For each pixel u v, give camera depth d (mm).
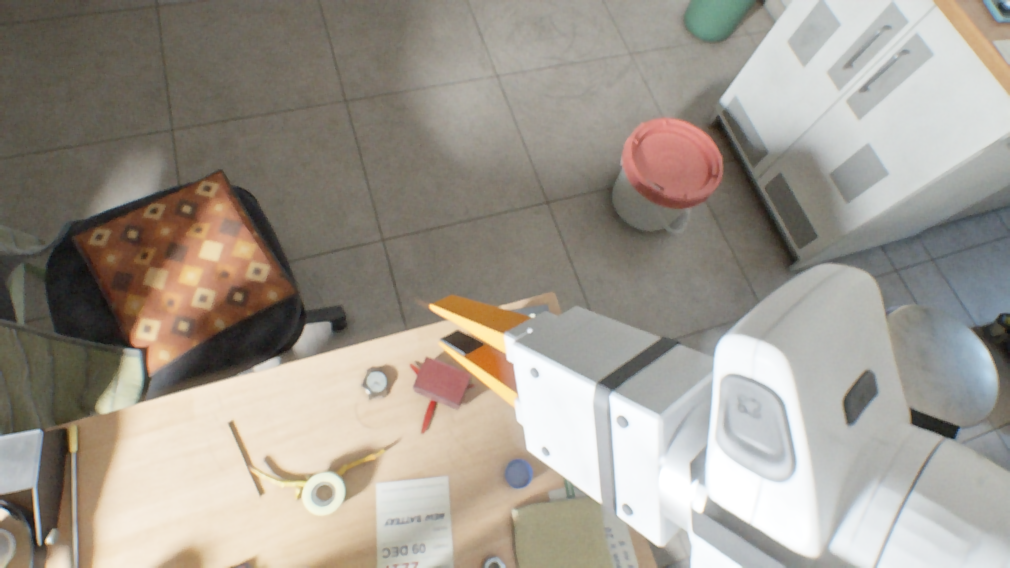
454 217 1784
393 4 2122
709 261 1837
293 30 2011
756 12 2364
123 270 1069
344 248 1695
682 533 1486
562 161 1925
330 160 1812
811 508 140
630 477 217
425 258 1714
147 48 1900
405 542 722
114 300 1051
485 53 2081
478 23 2138
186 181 1719
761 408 143
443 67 2028
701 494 181
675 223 1880
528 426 272
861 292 158
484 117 1960
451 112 1951
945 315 1079
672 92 2119
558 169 1910
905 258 1941
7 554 658
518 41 2126
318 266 1660
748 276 1832
